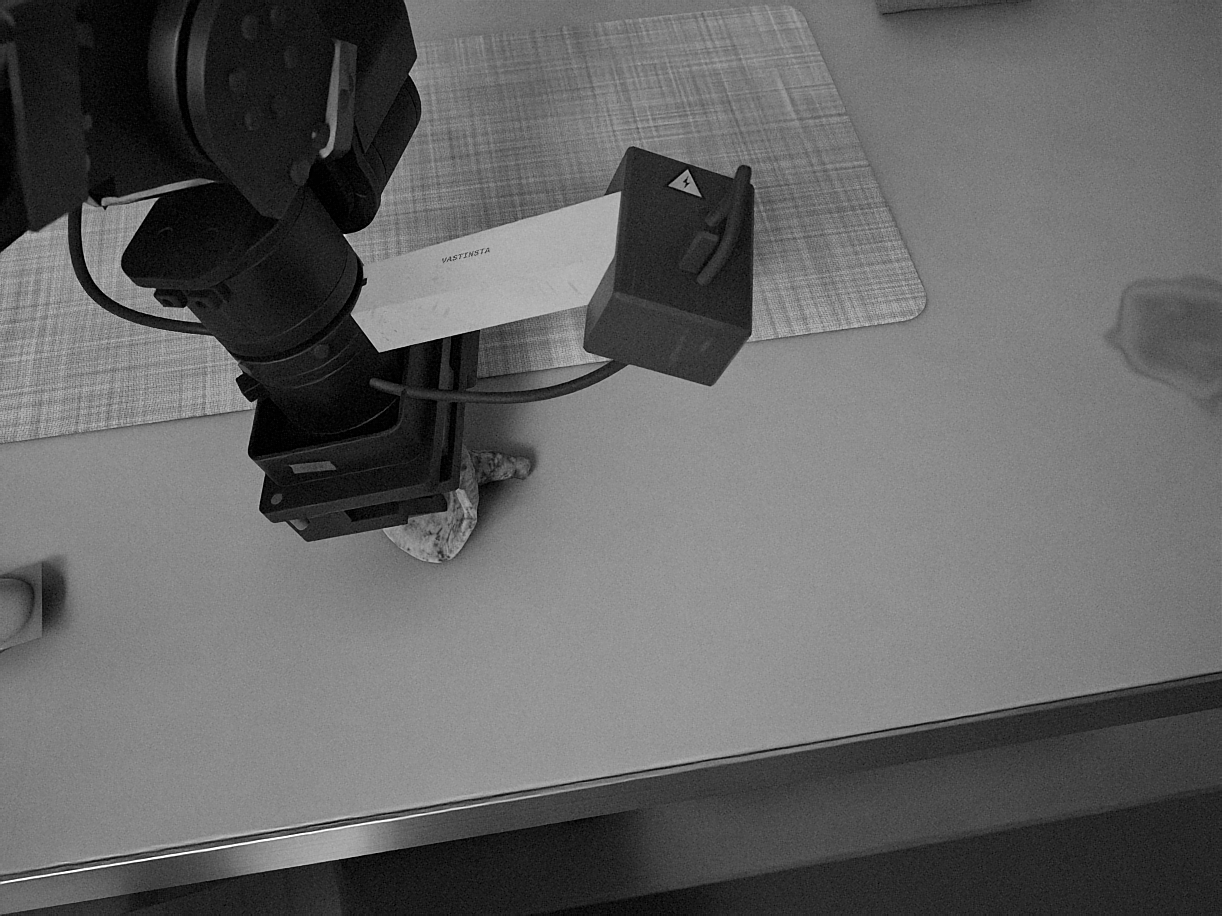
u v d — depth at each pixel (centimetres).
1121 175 65.9
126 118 30.1
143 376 57.7
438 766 46.6
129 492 54.1
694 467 54.7
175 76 30.3
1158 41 72.8
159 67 30.3
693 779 47.3
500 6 75.1
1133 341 58.9
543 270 38.7
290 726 47.6
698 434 55.8
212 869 46.4
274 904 59.6
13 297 60.8
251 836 45.2
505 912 108.9
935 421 56.2
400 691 48.5
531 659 49.2
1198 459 54.8
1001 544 52.3
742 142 67.2
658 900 130.9
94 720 47.8
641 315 37.0
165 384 57.4
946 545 52.3
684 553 52.1
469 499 49.5
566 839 112.7
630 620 50.3
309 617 50.4
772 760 47.1
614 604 50.7
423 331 42.0
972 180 65.7
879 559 51.9
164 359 58.3
